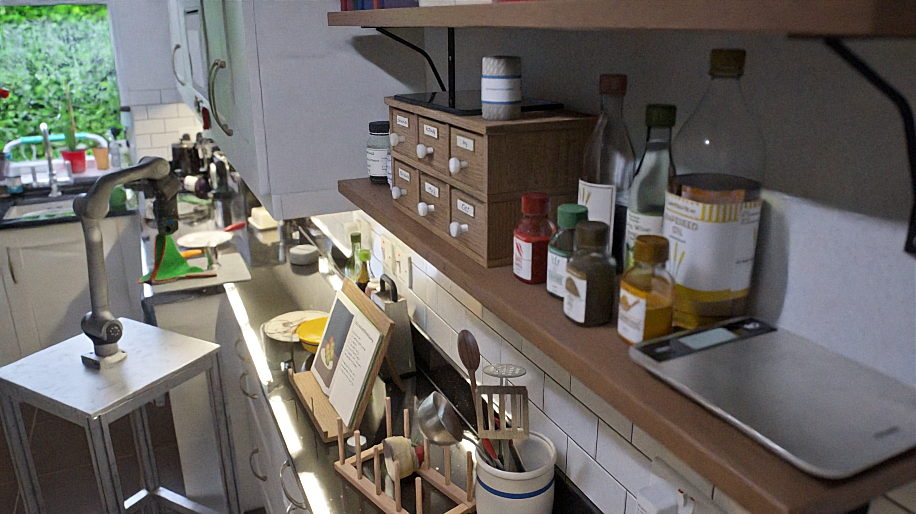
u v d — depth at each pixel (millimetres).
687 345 636
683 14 469
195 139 3799
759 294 726
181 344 2098
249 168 1489
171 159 3617
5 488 2683
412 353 1669
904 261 576
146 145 3710
